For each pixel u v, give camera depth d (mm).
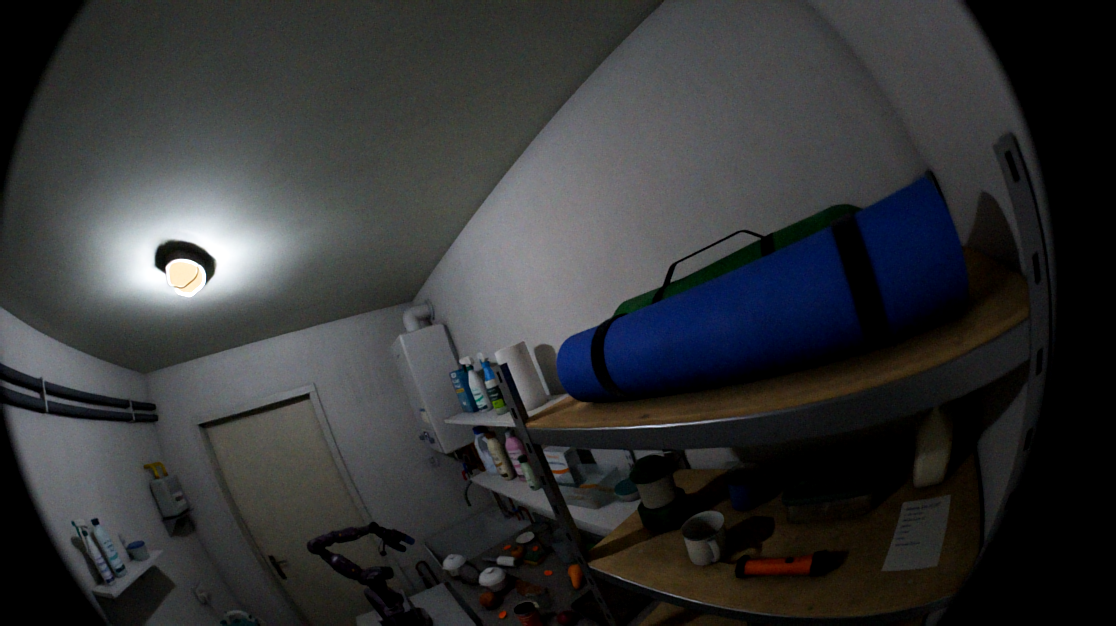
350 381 1931
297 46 365
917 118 172
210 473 1206
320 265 1199
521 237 1152
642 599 740
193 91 297
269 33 306
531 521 1609
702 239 649
